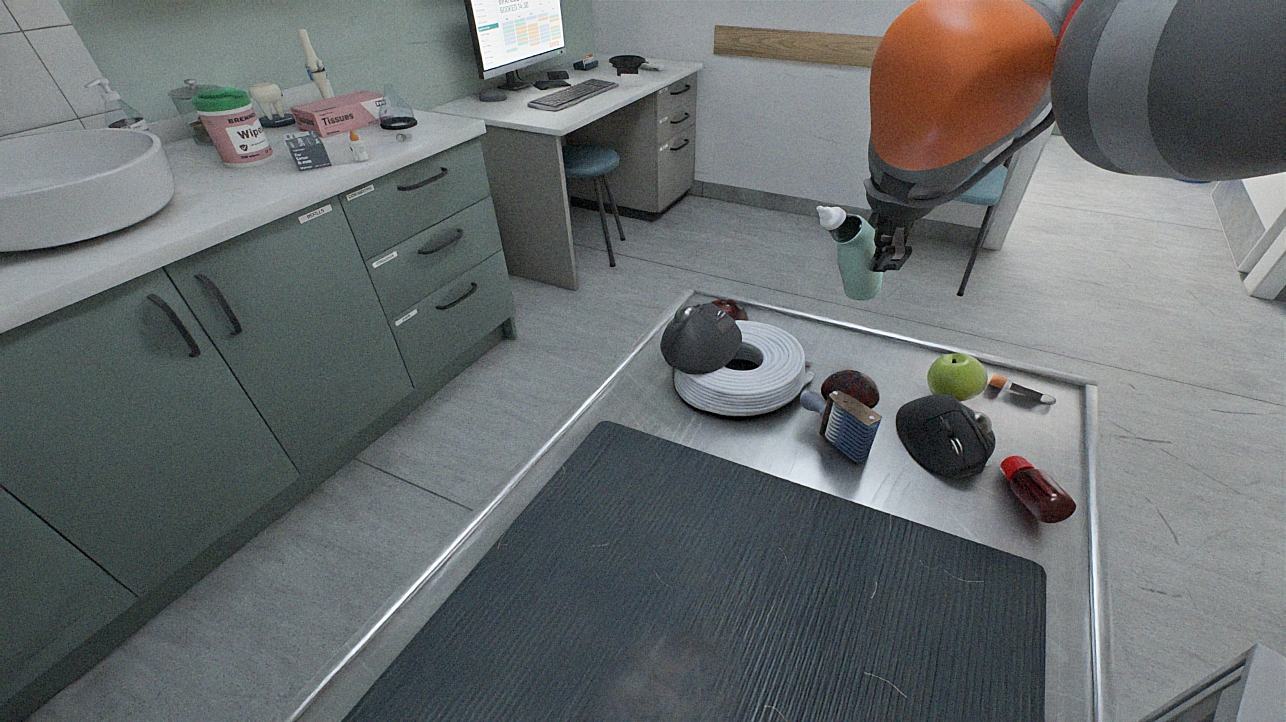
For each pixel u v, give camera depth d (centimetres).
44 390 105.3
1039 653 53.3
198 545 139.7
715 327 78.7
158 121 156.6
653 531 63.9
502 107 232.3
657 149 283.6
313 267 143.6
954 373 76.4
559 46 260.6
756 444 74.6
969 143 49.2
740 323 86.4
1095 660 52.9
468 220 184.8
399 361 177.6
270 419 146.0
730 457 73.0
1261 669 59.5
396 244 163.8
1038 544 62.9
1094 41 32.9
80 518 116.5
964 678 51.7
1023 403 80.3
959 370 76.3
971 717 49.2
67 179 128.7
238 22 166.6
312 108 162.0
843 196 303.1
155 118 156.8
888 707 49.9
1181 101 29.7
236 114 137.8
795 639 54.5
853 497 68.0
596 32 307.2
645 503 66.8
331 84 195.3
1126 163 35.2
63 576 117.0
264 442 146.6
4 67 129.8
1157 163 33.4
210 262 122.9
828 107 280.2
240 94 136.3
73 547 116.9
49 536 112.8
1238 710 56.7
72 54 138.6
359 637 54.8
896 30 45.9
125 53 147.4
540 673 52.3
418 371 186.0
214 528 142.0
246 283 130.7
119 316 111.8
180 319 121.2
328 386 158.1
